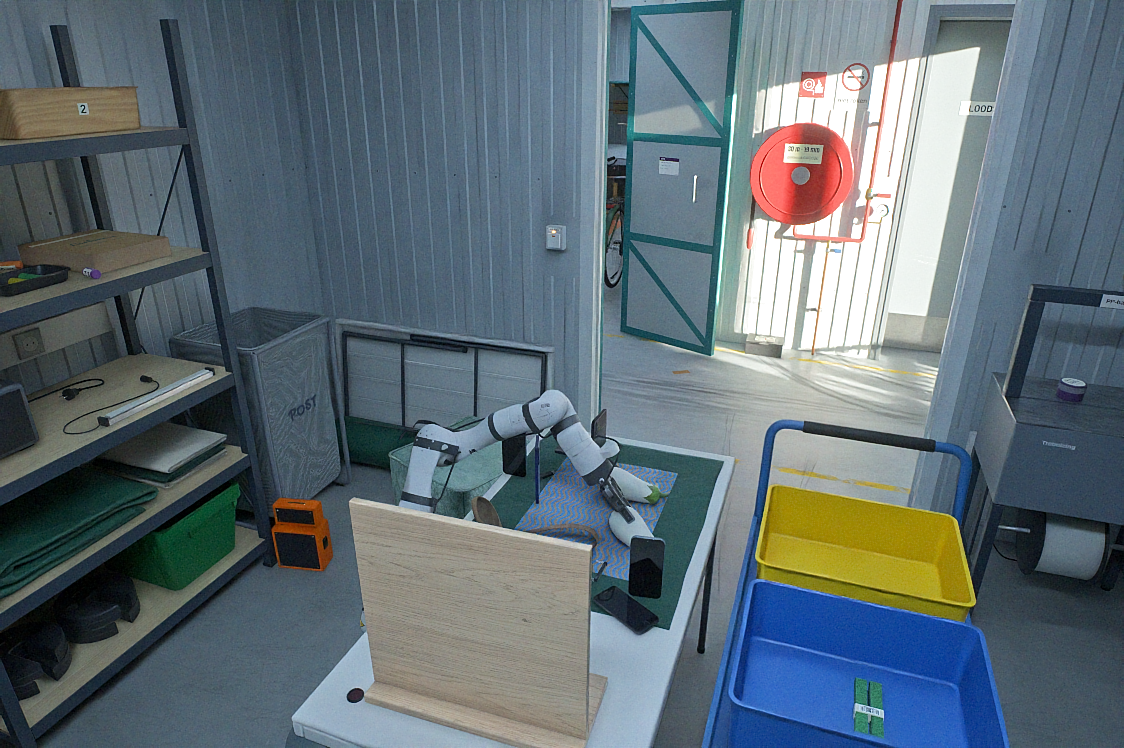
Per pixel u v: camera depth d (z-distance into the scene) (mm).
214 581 2475
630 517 1632
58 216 2331
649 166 4668
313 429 3002
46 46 2213
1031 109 2343
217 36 2825
